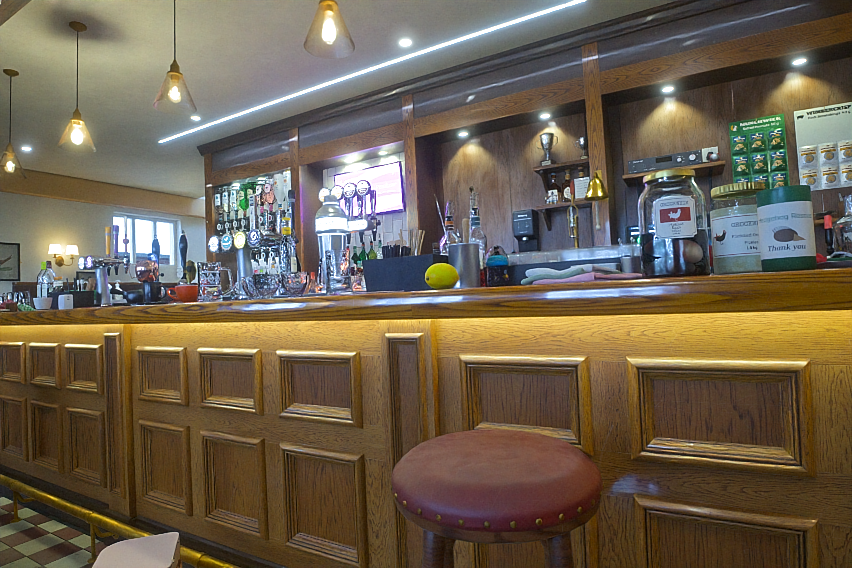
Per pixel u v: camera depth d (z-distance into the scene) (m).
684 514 0.973
